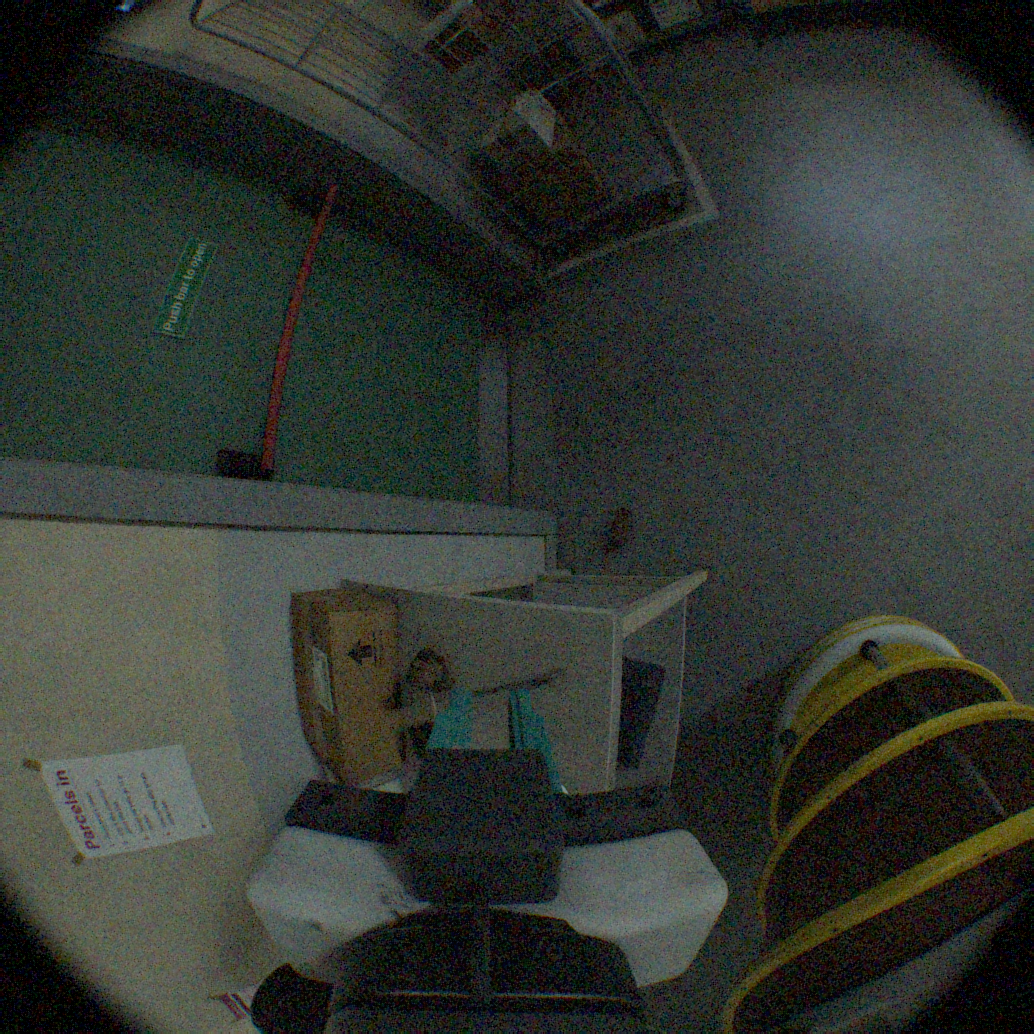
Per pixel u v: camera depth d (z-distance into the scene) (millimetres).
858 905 106
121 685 326
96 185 243
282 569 602
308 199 720
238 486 528
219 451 621
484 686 427
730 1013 115
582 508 1304
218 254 582
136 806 276
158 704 372
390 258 1033
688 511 1065
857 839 234
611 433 1242
